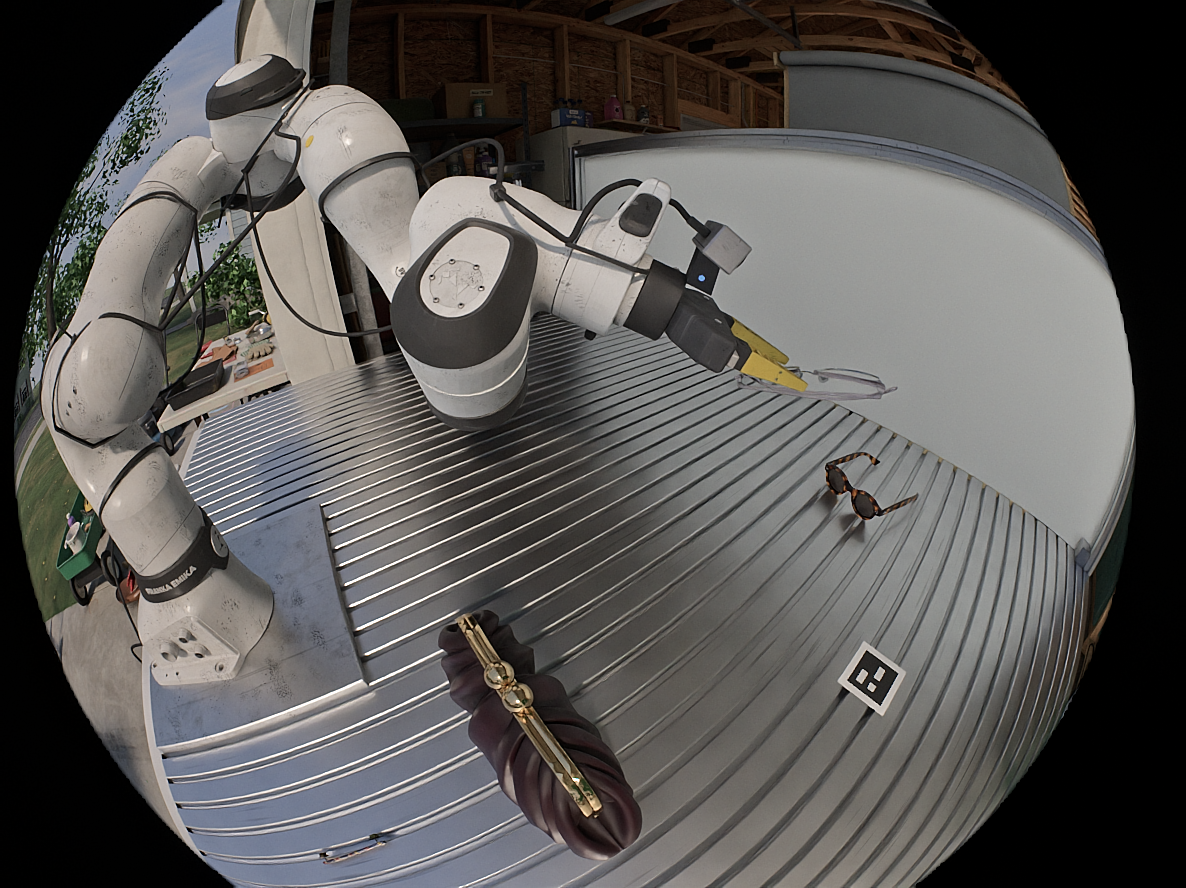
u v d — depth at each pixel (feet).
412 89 6.137
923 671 0.991
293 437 2.423
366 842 0.673
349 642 1.173
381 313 6.488
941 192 1.403
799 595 1.384
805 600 1.320
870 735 0.839
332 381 3.184
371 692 1.078
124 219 0.557
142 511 0.738
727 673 1.129
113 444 0.723
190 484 1.980
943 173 1.308
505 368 0.881
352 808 0.760
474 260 0.757
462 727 1.007
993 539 1.365
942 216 1.469
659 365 3.134
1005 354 1.423
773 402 2.596
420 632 1.304
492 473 2.051
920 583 1.278
